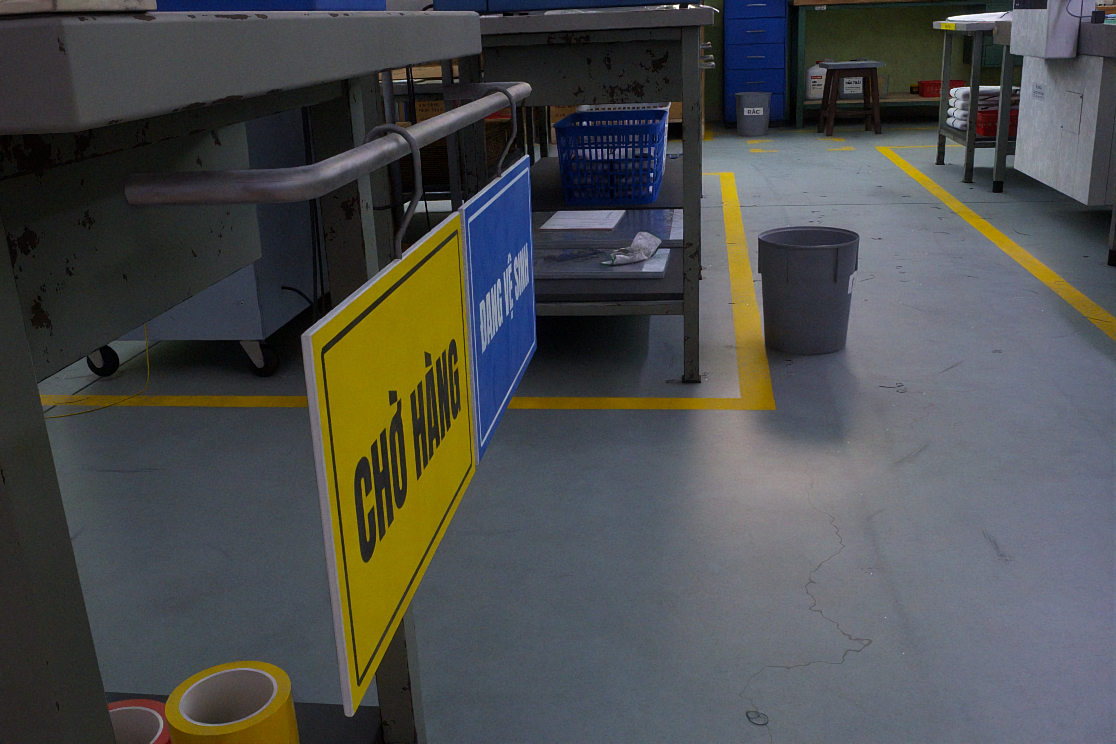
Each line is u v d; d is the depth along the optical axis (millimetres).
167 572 1634
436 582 1571
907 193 4597
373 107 2259
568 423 2164
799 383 2332
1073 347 2488
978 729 1197
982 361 2420
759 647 1374
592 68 2260
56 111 304
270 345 2793
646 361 2526
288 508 1836
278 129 2525
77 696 457
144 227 702
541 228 2981
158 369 2635
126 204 679
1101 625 1383
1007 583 1495
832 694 1272
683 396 2286
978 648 1348
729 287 3165
